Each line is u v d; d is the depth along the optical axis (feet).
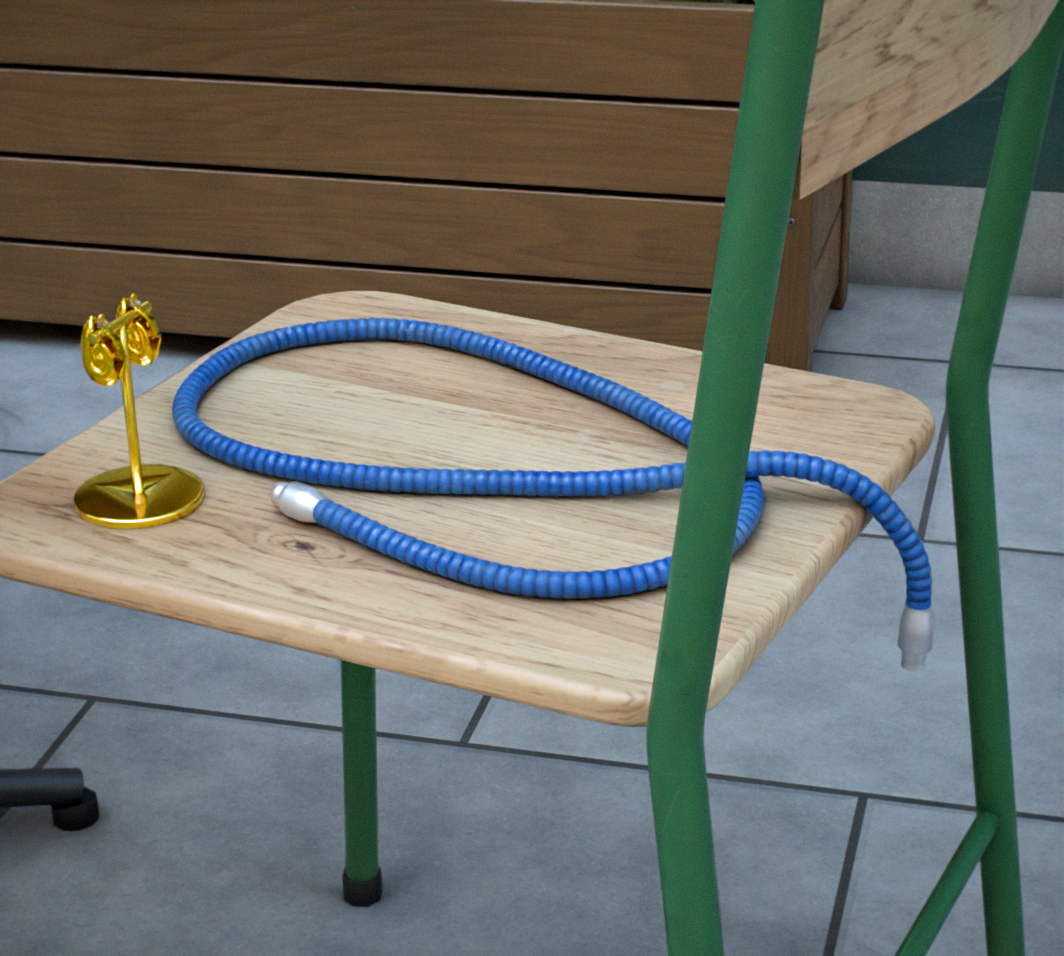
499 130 7.048
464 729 5.582
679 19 6.745
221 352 3.824
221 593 3.147
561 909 4.920
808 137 2.434
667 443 3.553
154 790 5.371
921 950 3.707
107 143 7.421
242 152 7.310
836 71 2.452
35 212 7.606
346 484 3.414
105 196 7.510
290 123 7.221
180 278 7.574
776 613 3.079
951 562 6.300
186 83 7.253
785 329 7.074
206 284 7.559
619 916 4.894
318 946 4.824
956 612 6.048
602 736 5.539
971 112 7.839
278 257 7.499
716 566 2.637
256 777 5.412
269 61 7.145
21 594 6.256
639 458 3.506
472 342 3.863
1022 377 7.433
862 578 6.229
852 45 2.468
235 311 7.576
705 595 2.655
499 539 3.273
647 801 5.284
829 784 5.330
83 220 7.572
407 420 3.653
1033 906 4.892
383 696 5.730
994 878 4.101
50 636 6.043
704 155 6.912
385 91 7.090
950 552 6.353
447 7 6.915
